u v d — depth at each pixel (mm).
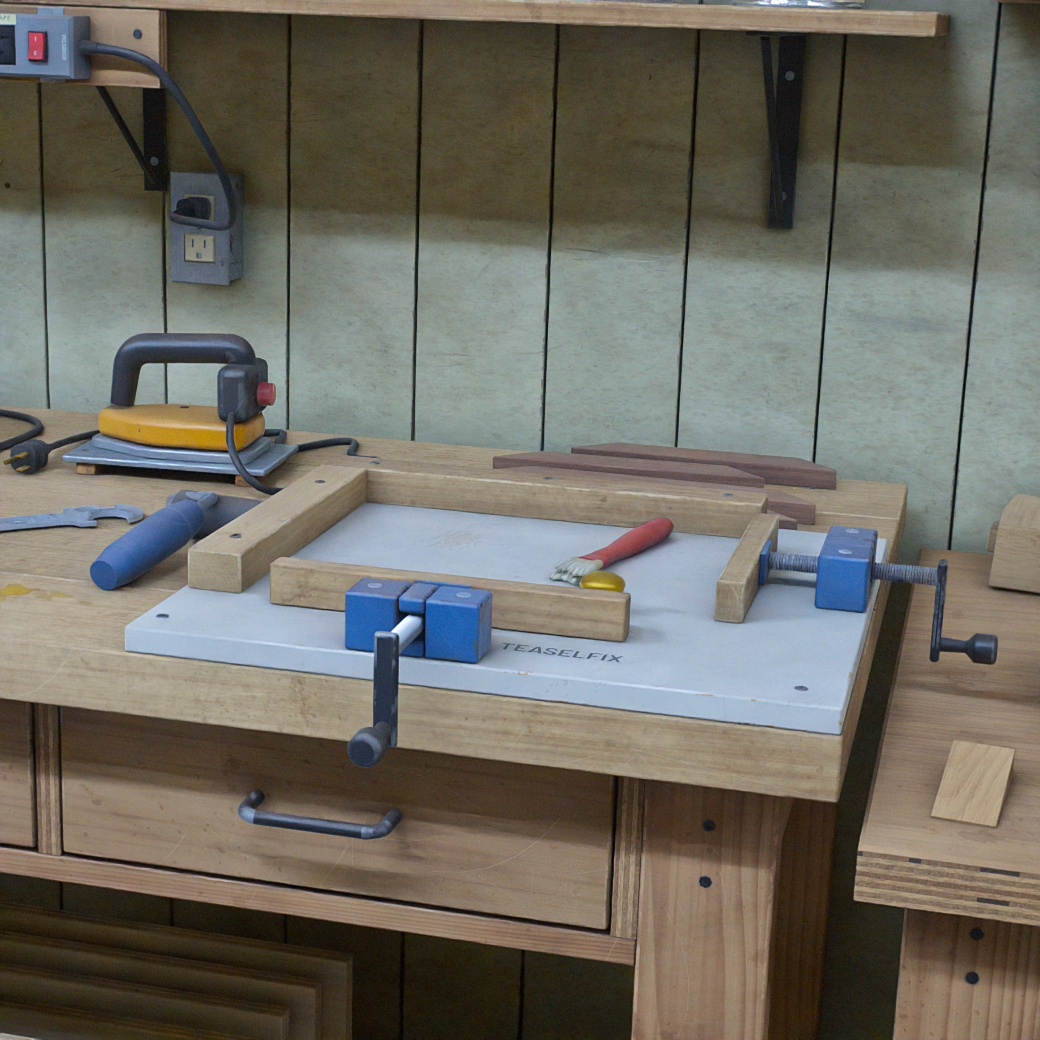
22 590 1426
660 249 1885
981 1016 1233
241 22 1934
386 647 1198
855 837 1978
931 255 1824
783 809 1297
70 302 2052
